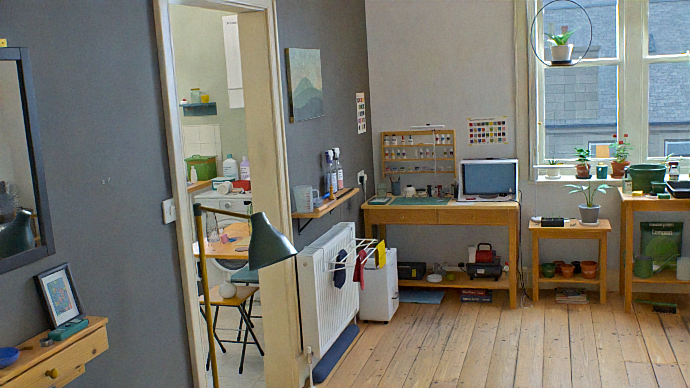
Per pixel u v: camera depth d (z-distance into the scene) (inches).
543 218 189.61
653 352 151.99
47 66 73.85
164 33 94.63
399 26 198.87
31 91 70.39
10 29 68.57
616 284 193.53
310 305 143.78
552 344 160.44
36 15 72.13
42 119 73.16
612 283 193.82
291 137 143.90
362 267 152.74
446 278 195.06
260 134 135.32
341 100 177.94
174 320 99.08
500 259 192.38
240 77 204.52
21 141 69.56
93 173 81.53
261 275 141.47
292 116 143.03
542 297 193.28
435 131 201.22
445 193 198.48
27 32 70.88
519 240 197.16
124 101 87.53
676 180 180.09
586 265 184.71
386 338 170.71
